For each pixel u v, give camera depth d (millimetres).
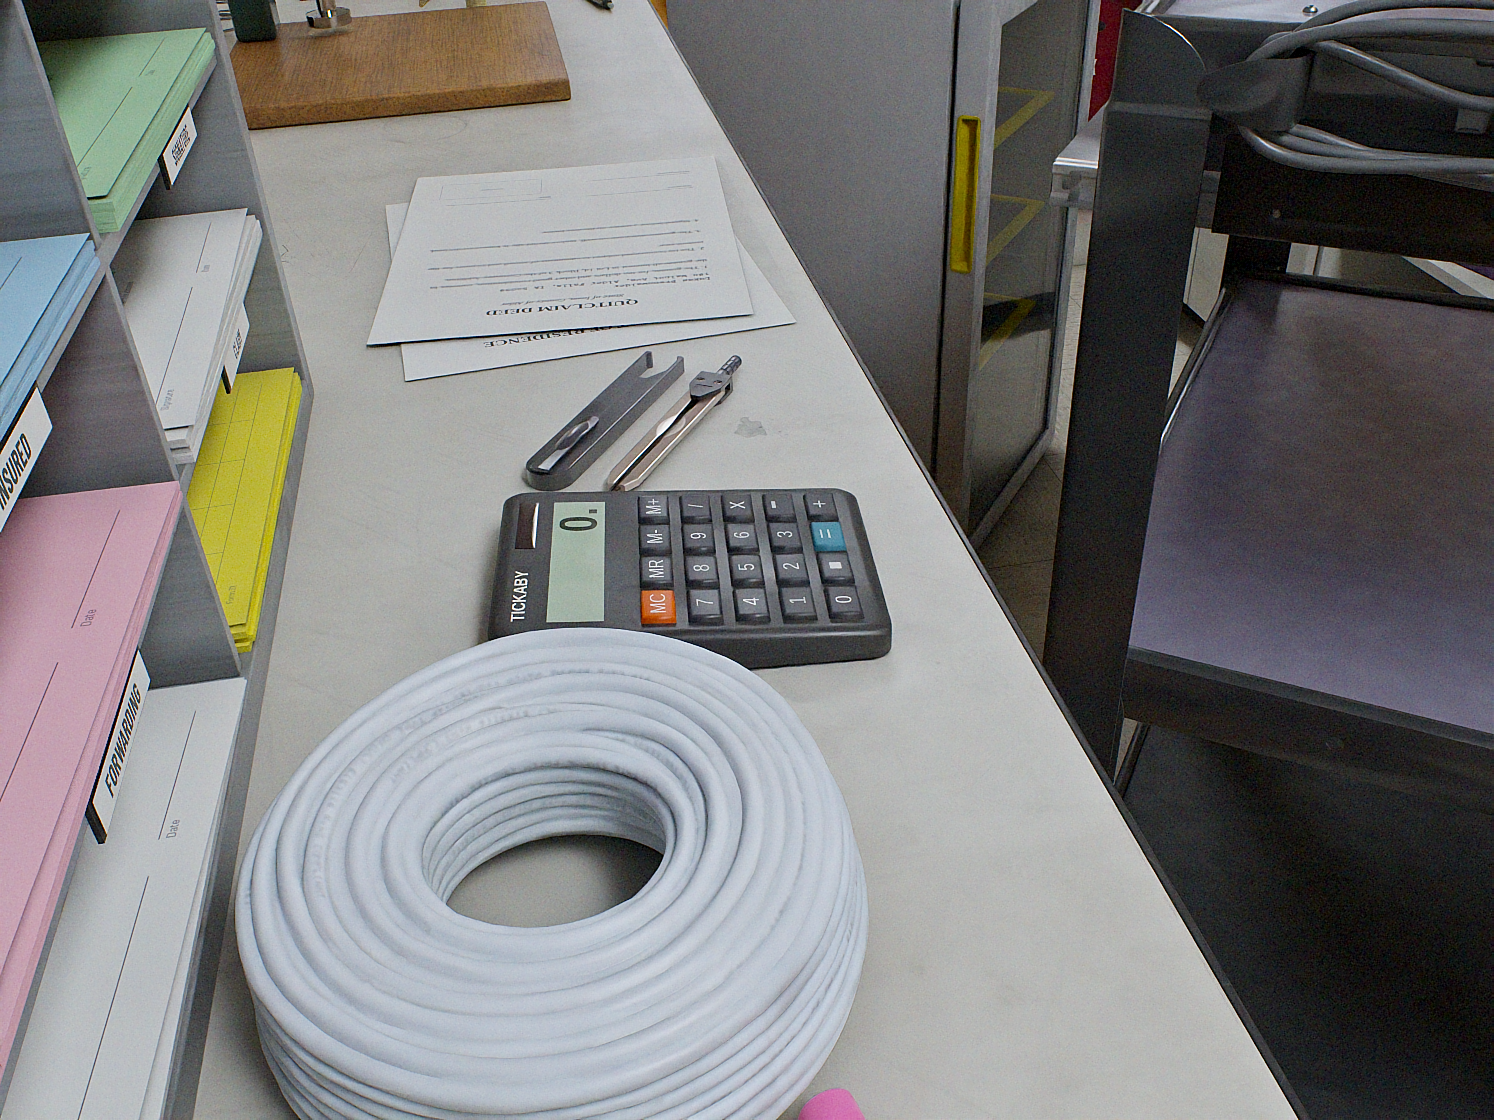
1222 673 826
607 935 333
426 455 643
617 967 324
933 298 1802
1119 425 758
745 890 340
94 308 400
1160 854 1342
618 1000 314
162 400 466
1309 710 805
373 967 324
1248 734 834
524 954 329
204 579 459
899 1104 351
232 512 558
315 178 987
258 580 522
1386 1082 1125
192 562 455
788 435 644
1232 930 1261
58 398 414
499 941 330
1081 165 746
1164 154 667
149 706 460
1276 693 811
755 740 383
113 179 411
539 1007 313
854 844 373
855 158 1749
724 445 639
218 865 410
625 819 407
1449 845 1335
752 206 901
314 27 1266
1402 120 615
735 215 888
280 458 596
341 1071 309
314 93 1106
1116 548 802
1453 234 675
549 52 1184
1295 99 613
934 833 429
